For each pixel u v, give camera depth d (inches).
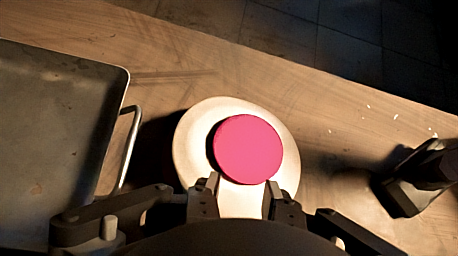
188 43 14.24
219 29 57.69
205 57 14.20
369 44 66.61
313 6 66.48
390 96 16.25
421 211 12.92
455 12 78.09
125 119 12.18
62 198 10.49
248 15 60.79
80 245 3.99
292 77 15.04
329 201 13.11
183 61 13.82
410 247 13.29
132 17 14.00
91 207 4.49
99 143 11.47
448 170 12.10
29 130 11.01
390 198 13.33
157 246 2.22
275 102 14.26
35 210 10.15
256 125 10.06
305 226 4.41
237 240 2.06
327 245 2.31
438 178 12.64
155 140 12.18
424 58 69.56
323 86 15.33
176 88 13.24
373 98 15.89
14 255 9.66
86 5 13.63
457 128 16.66
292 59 59.50
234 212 9.70
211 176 7.08
